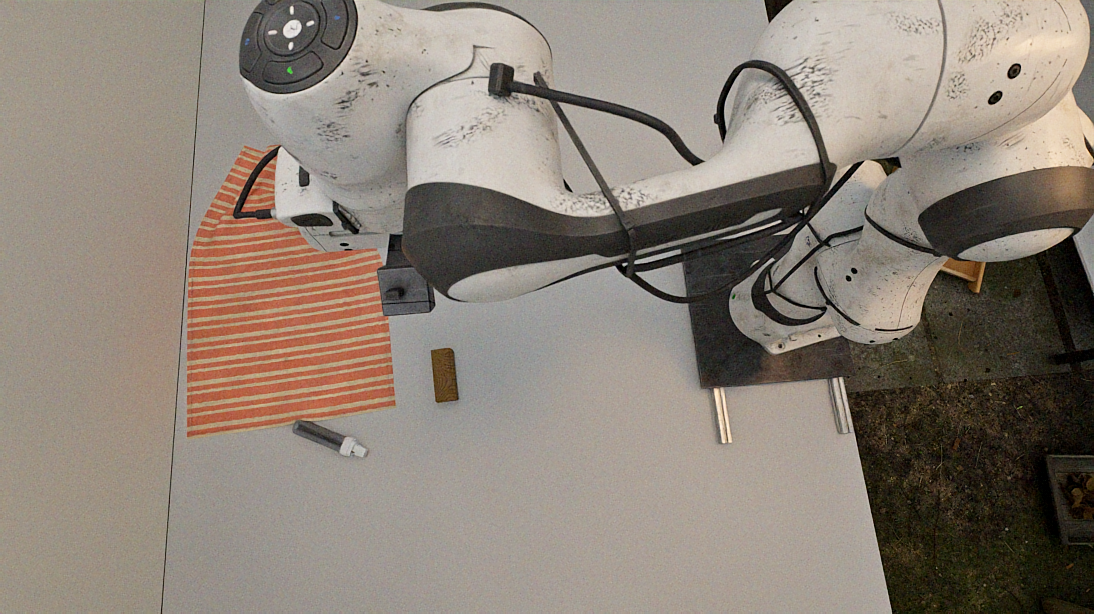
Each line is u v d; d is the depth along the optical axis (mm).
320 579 991
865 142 323
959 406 1786
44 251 809
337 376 1074
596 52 1235
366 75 285
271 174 1166
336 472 1034
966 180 395
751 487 1016
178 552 1005
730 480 1019
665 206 303
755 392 1056
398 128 333
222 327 1101
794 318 917
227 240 1138
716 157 314
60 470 805
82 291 871
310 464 1038
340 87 278
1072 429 1762
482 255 288
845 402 1029
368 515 1015
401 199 392
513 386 1066
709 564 987
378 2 293
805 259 766
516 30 319
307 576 993
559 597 978
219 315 1107
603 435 1042
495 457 1035
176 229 1113
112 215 946
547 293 1108
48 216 821
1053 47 307
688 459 1029
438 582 987
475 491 1022
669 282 1109
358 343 1089
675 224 306
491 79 295
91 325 883
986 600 1653
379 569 993
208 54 1250
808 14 313
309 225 437
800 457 1027
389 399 1062
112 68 975
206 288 1120
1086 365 1807
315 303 1109
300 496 1025
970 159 392
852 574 979
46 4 848
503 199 287
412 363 1079
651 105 1202
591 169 304
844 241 707
